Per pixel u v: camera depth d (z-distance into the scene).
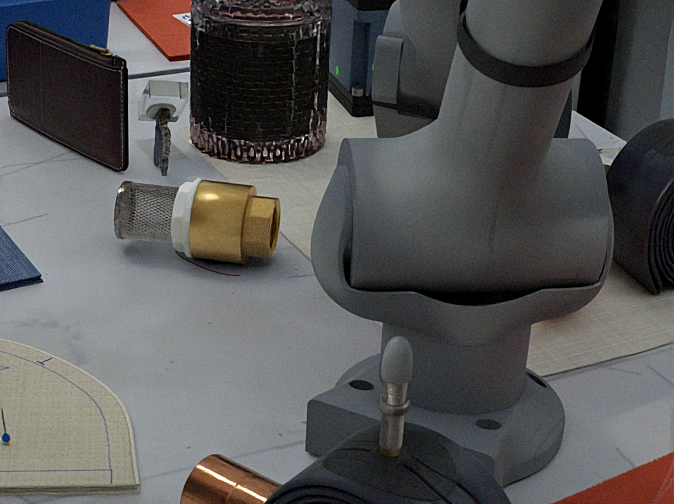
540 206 0.571
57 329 0.714
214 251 0.770
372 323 0.736
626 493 0.605
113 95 0.864
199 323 0.727
